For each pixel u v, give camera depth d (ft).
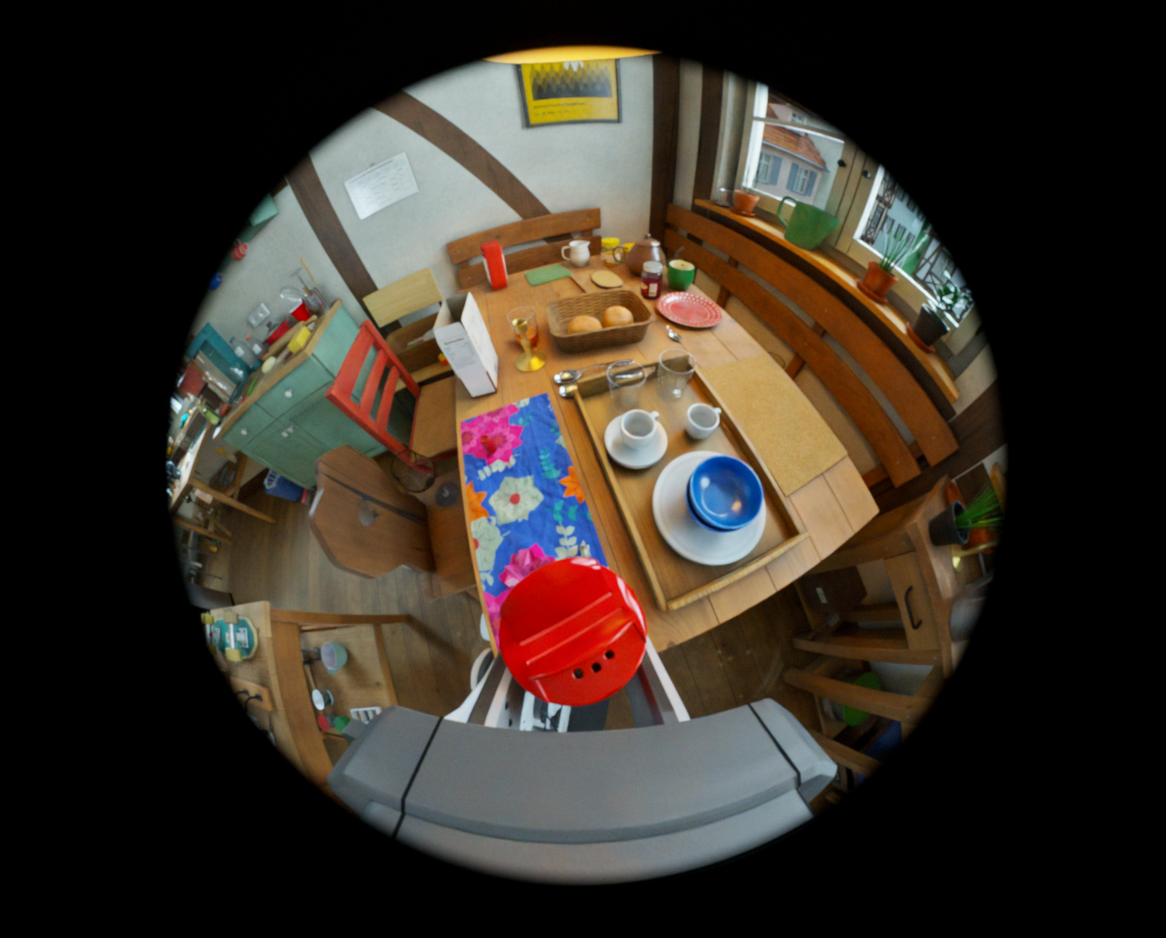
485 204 2.771
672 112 1.834
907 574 1.165
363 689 2.178
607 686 0.198
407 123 1.219
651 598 1.262
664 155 2.562
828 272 1.626
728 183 2.357
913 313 1.201
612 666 0.211
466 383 1.807
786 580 1.215
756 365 1.913
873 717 1.585
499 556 1.410
